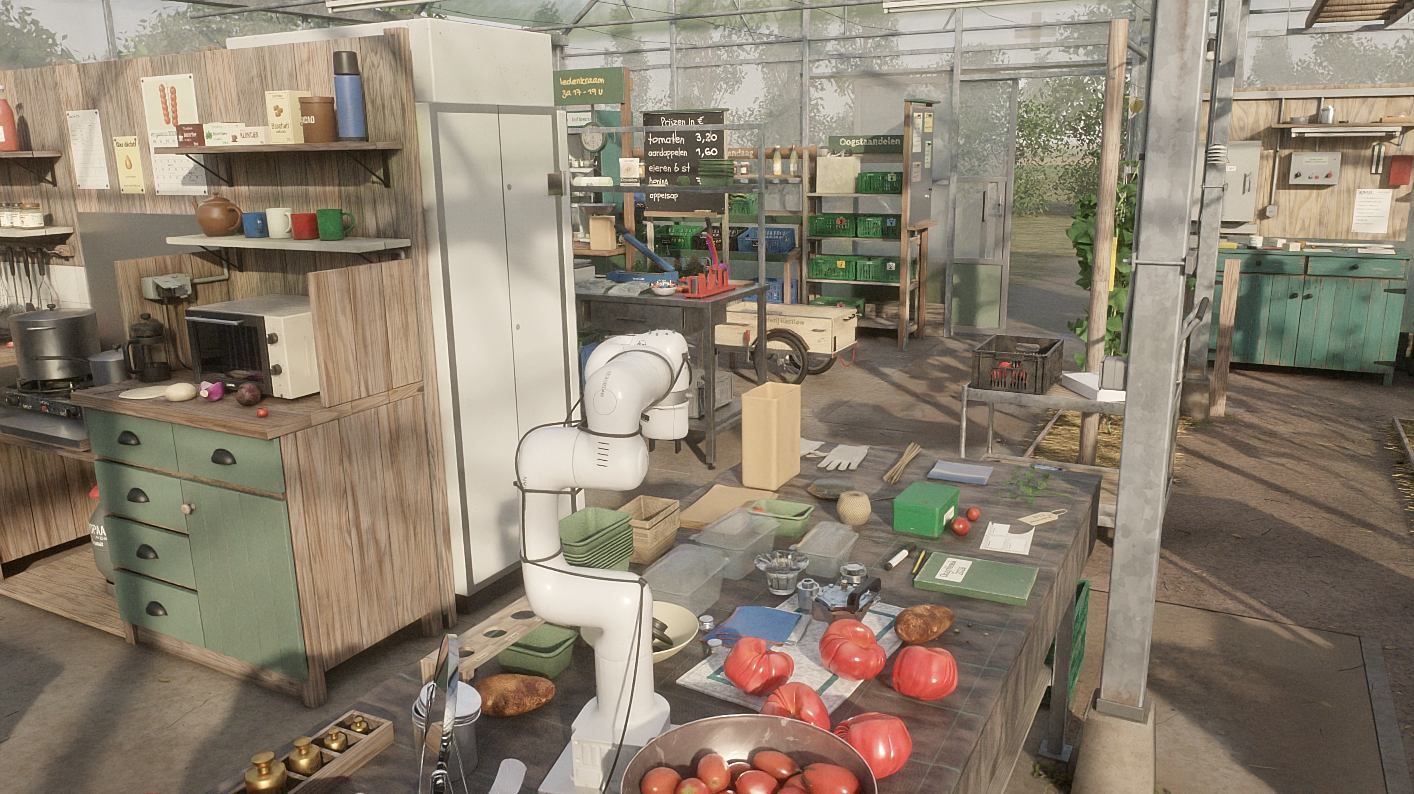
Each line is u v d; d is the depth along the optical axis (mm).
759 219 5459
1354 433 5672
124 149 3779
